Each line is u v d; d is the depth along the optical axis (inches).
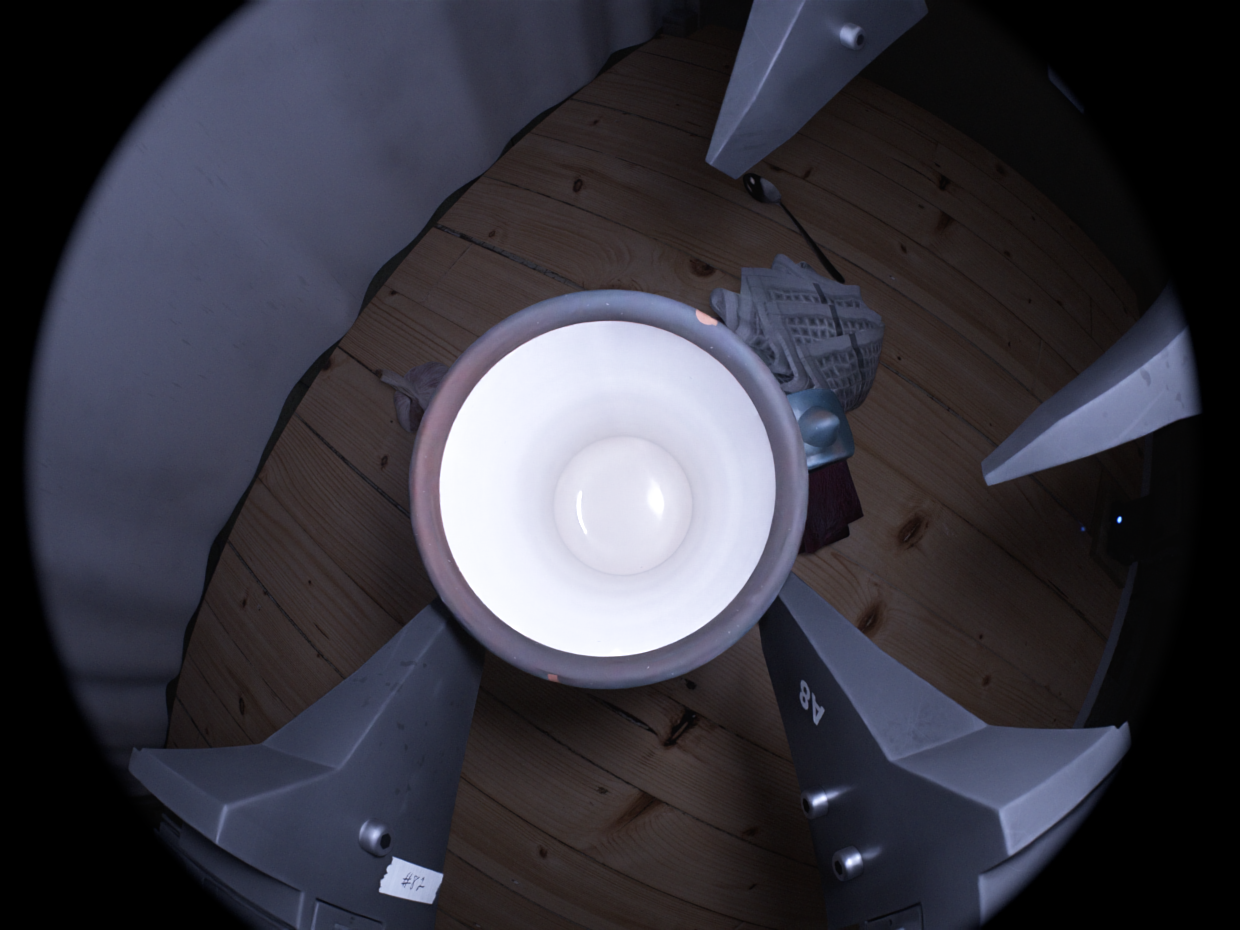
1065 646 10.61
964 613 11.59
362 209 13.54
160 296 8.28
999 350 13.33
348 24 7.66
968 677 11.08
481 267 15.67
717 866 10.56
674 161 16.16
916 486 12.66
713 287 14.67
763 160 15.91
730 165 2.94
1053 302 13.54
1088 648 10.34
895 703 2.04
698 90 17.31
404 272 16.03
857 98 16.81
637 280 14.95
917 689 2.09
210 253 9.07
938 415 13.06
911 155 15.69
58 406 5.53
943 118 33.74
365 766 2.10
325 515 14.12
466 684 3.41
